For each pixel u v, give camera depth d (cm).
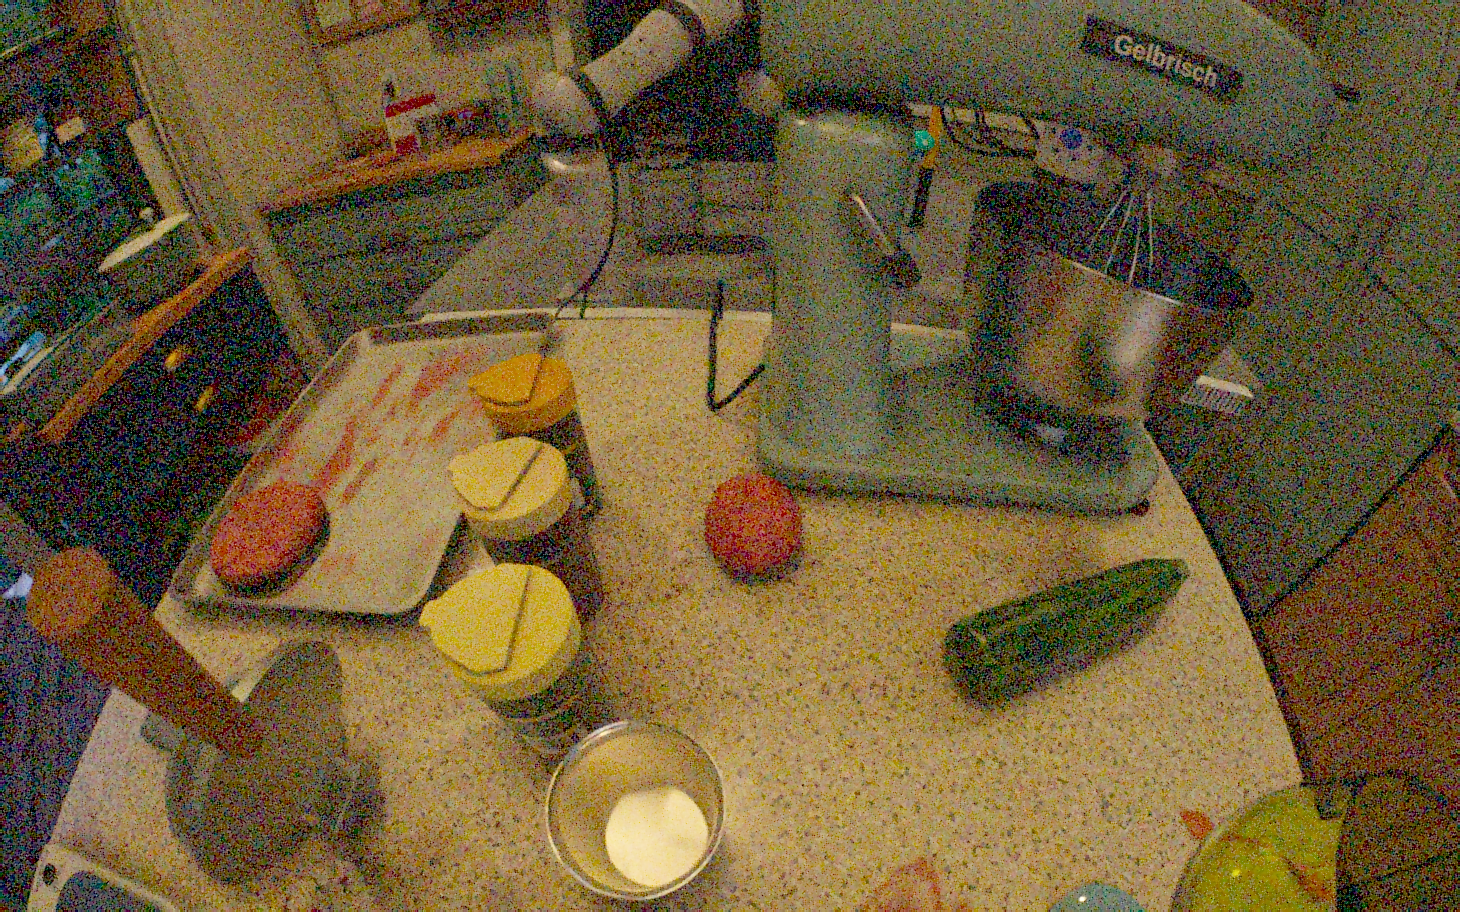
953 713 31.1
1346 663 91.9
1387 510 81.0
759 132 381.6
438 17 125.2
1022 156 63.7
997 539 38.9
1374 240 70.7
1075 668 32.5
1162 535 38.9
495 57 140.3
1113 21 16.1
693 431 46.5
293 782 20.7
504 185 131.3
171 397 90.3
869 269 30.7
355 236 141.8
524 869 26.4
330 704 23.4
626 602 36.3
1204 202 148.6
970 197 119.3
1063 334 30.0
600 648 34.2
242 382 109.9
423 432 47.7
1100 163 54.3
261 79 112.5
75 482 73.8
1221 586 35.8
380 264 147.0
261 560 36.5
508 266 94.5
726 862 26.7
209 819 14.7
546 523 27.0
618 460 44.5
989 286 32.8
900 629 34.6
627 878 24.9
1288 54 14.0
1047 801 27.7
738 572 37.5
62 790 106.3
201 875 24.7
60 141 52.3
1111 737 29.6
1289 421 112.6
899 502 41.2
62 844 23.1
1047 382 33.4
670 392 49.9
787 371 37.5
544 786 29.1
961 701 31.5
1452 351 58.4
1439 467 65.7
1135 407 32.0
